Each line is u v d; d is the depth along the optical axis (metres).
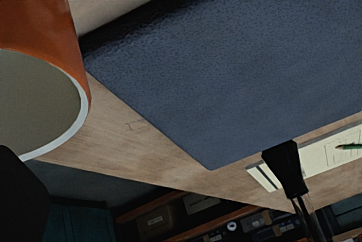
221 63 0.277
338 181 0.917
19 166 0.083
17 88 0.174
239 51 0.270
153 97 0.292
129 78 0.261
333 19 0.269
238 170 0.598
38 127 0.164
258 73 0.306
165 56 0.251
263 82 0.322
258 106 0.361
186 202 3.182
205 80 0.292
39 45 0.110
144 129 0.381
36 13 0.116
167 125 0.341
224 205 3.196
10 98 0.172
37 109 0.167
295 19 0.256
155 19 0.226
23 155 0.161
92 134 0.359
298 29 0.268
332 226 2.407
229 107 0.345
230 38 0.254
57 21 0.125
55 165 2.311
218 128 0.379
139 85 0.272
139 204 3.548
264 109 0.371
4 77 0.177
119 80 0.260
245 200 0.805
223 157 0.460
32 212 0.084
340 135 0.569
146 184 3.105
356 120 0.548
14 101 0.171
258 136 0.431
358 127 0.559
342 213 2.431
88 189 2.826
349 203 2.410
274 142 0.466
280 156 0.497
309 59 0.310
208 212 3.259
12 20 0.107
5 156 0.079
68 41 0.126
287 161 0.495
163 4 0.226
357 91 0.399
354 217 2.378
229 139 0.414
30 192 0.085
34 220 0.084
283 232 2.747
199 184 0.604
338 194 1.089
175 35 0.235
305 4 0.245
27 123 0.166
